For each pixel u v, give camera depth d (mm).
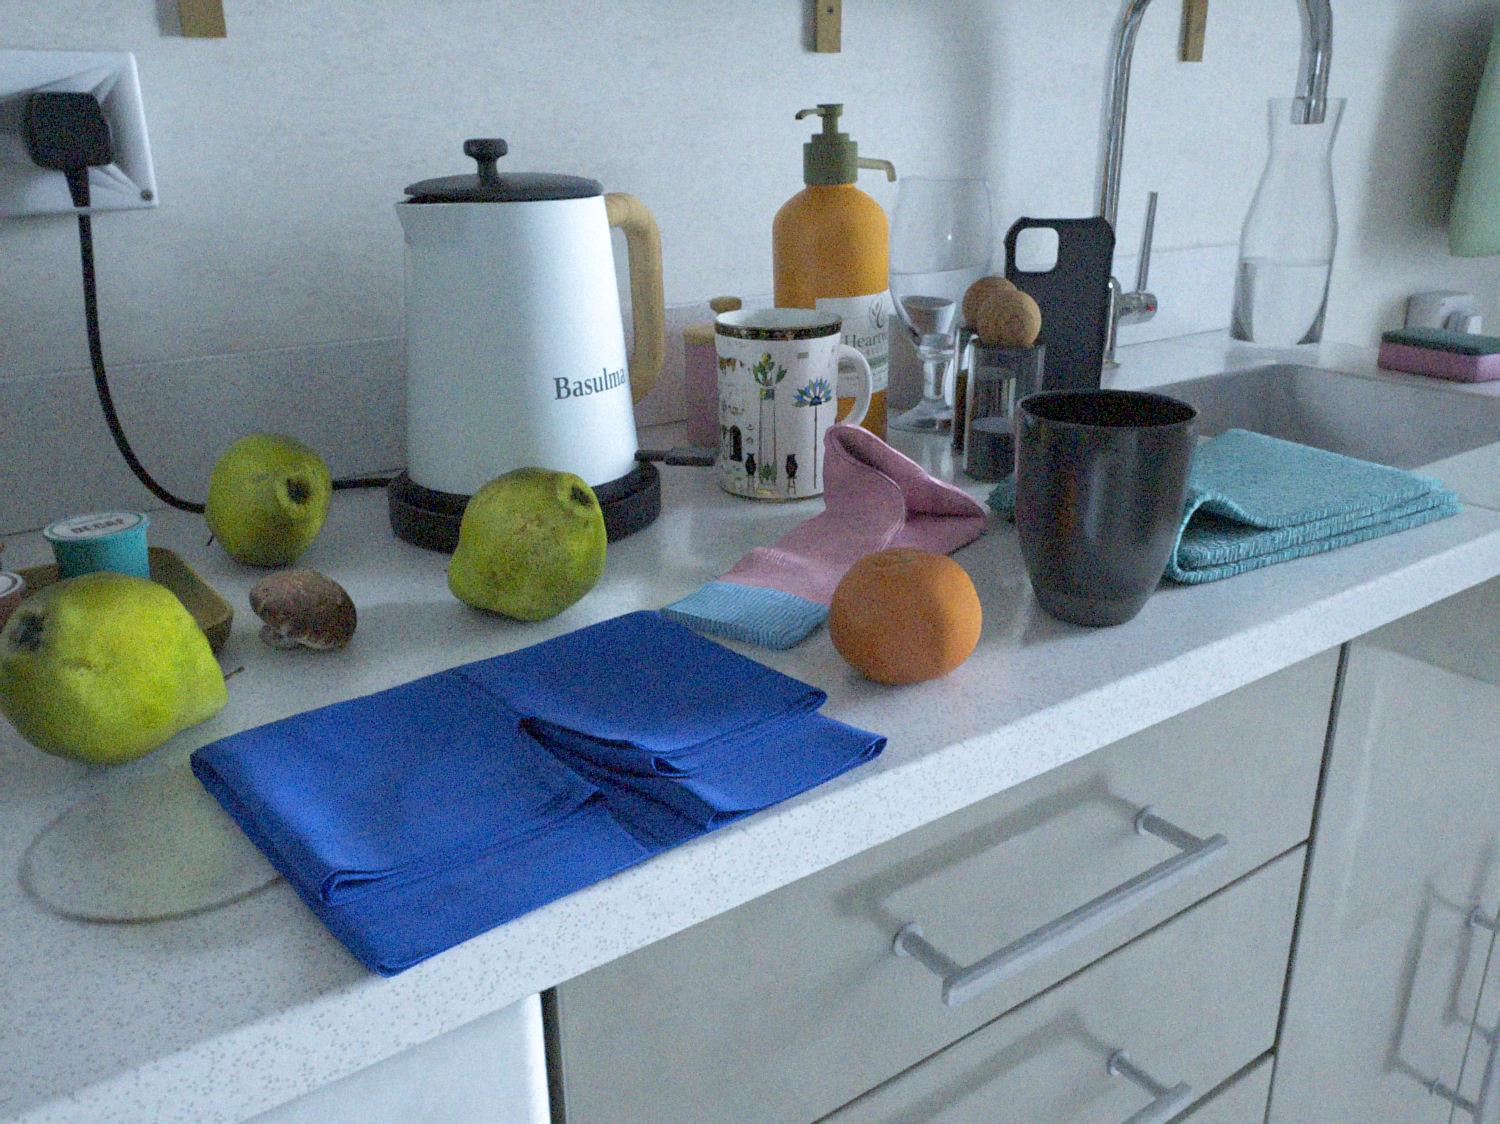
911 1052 557
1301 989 781
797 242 817
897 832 466
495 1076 409
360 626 588
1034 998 608
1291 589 625
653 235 777
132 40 697
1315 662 677
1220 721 635
